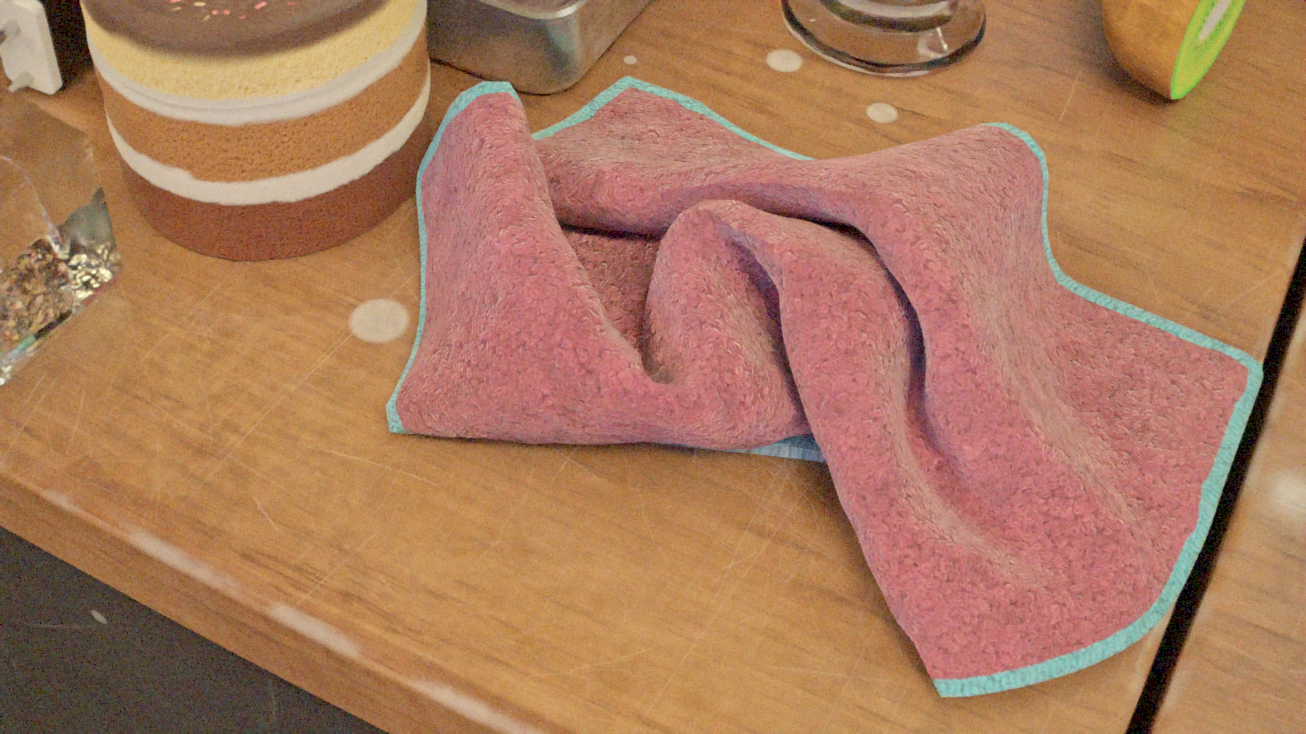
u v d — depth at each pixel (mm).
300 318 420
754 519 387
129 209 442
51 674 561
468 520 384
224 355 411
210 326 417
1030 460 368
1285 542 390
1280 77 503
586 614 369
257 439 395
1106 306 430
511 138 397
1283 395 420
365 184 427
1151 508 388
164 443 393
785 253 371
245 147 401
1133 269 445
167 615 397
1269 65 506
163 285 425
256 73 384
